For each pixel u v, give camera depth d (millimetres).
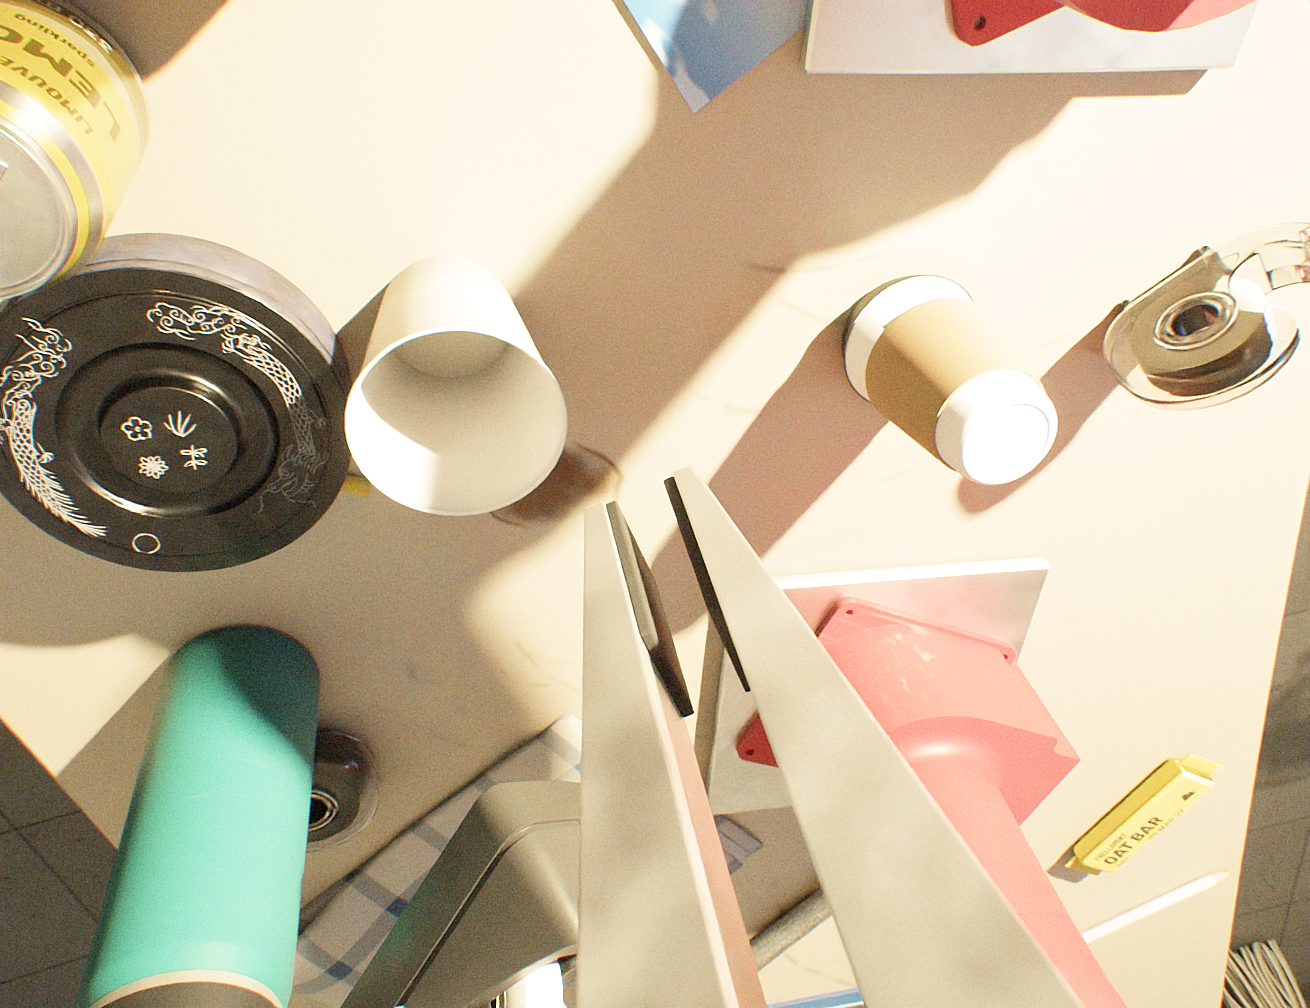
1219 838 849
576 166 452
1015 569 624
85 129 331
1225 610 698
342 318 470
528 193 455
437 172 443
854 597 611
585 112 441
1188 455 616
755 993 126
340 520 528
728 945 121
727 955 117
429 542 546
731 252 488
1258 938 2516
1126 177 508
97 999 407
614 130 447
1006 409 434
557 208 461
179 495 451
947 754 576
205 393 426
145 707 570
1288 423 616
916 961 103
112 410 418
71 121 325
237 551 467
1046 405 438
